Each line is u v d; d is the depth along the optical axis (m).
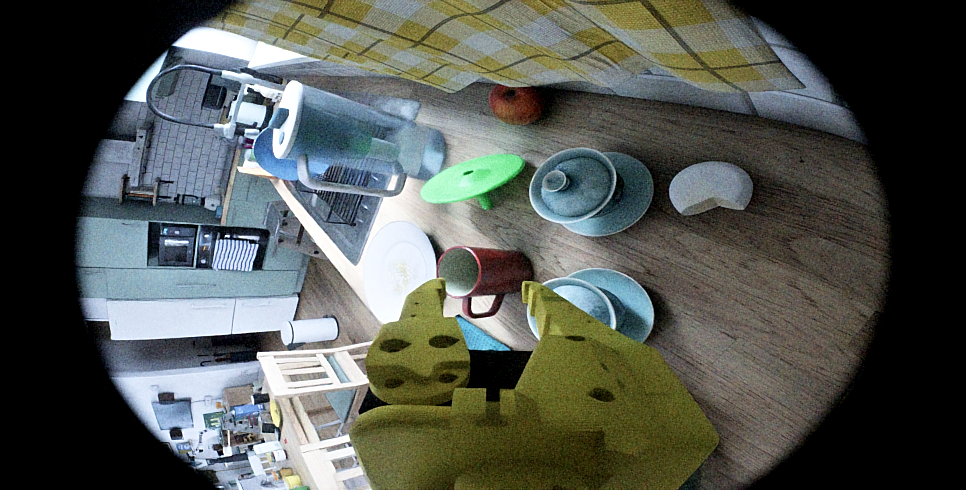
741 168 0.294
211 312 3.300
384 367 0.064
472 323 0.530
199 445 4.166
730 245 0.299
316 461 1.250
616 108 0.384
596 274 0.376
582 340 0.079
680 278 0.328
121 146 2.334
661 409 0.062
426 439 0.052
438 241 0.604
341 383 1.946
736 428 0.276
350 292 2.956
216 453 5.325
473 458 0.055
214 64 1.974
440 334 0.075
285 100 0.478
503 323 0.485
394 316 0.661
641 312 0.342
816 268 0.250
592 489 0.054
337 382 1.816
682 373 0.318
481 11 0.125
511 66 0.190
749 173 0.289
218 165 3.113
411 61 0.236
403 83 0.736
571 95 0.428
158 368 4.444
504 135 0.508
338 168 0.913
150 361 4.493
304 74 1.277
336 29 0.198
